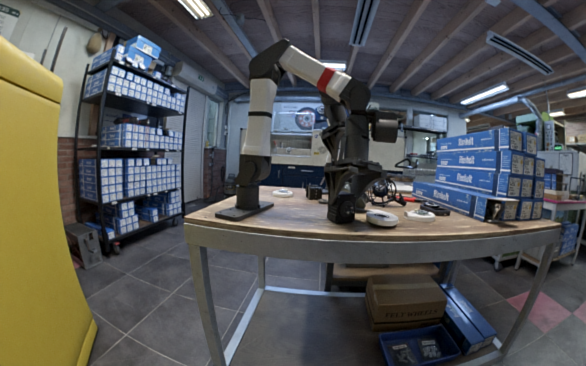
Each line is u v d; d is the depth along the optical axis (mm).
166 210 2276
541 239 350
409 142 4853
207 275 482
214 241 440
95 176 1265
